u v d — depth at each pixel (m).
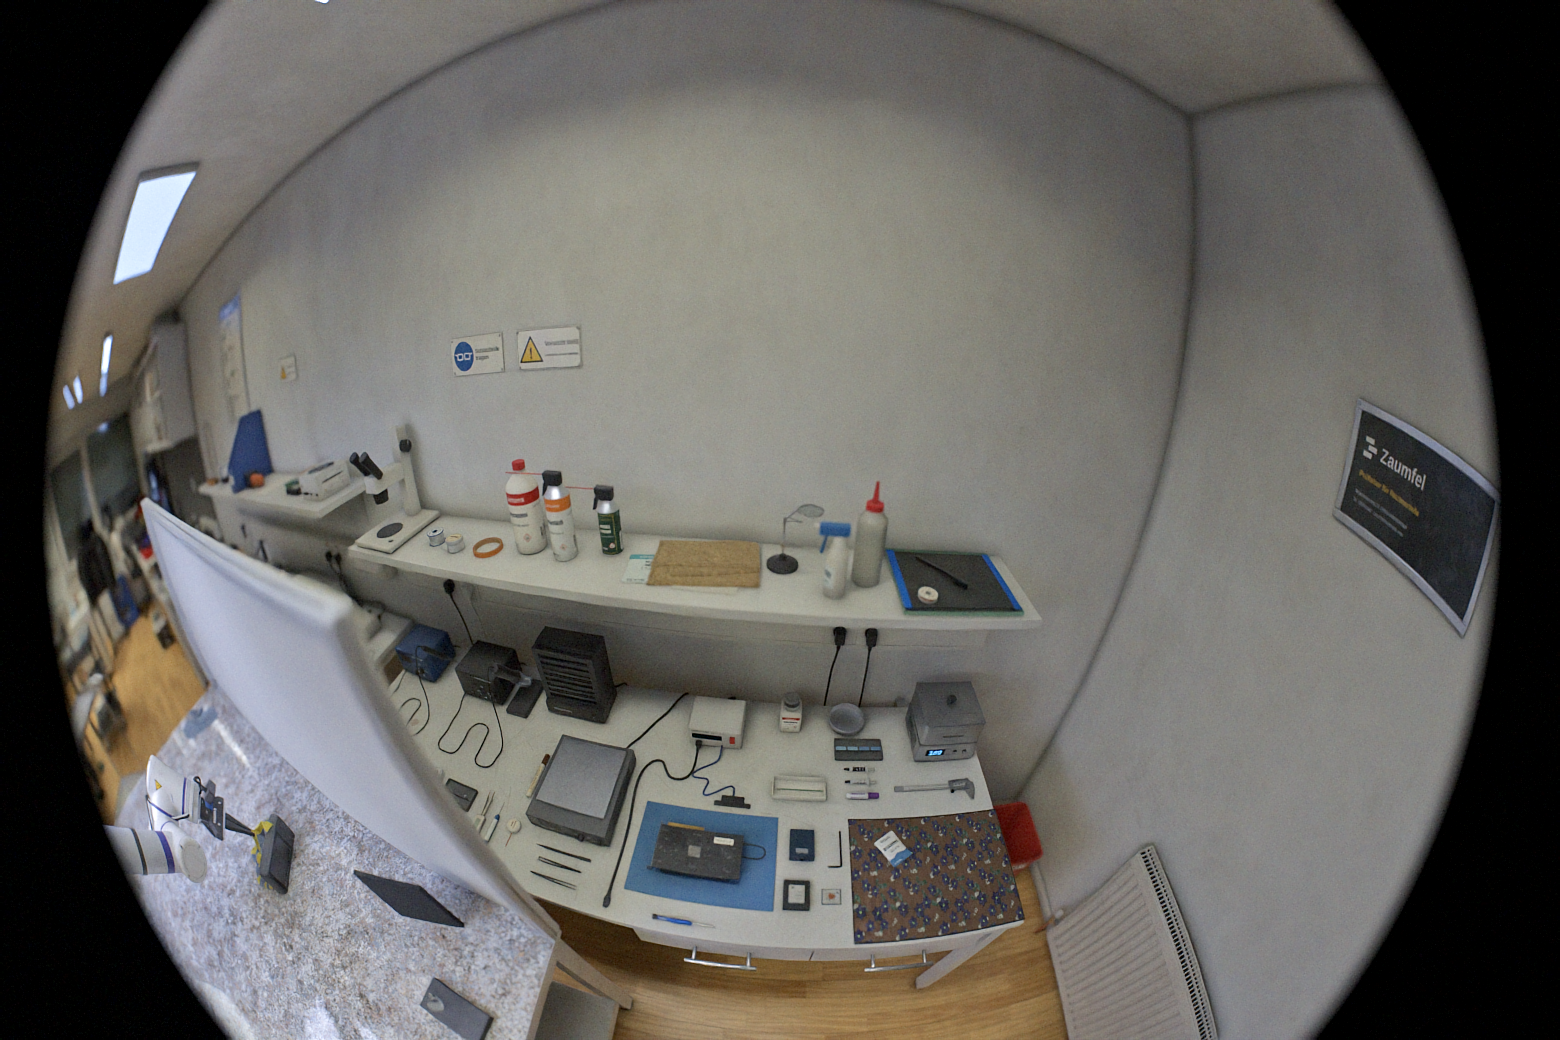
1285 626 0.490
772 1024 0.877
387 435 1.107
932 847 0.860
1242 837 0.435
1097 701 1.203
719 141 0.797
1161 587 0.971
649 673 1.372
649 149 0.806
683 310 0.951
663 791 0.998
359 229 0.838
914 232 0.851
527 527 1.011
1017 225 0.815
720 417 1.043
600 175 0.829
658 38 0.686
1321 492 0.409
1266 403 0.571
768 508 1.124
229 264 0.787
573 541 1.029
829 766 1.097
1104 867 0.907
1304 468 0.460
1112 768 1.036
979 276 0.874
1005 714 1.375
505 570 0.966
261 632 0.346
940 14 0.617
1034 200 0.785
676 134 0.791
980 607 0.905
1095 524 1.081
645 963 1.040
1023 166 0.756
